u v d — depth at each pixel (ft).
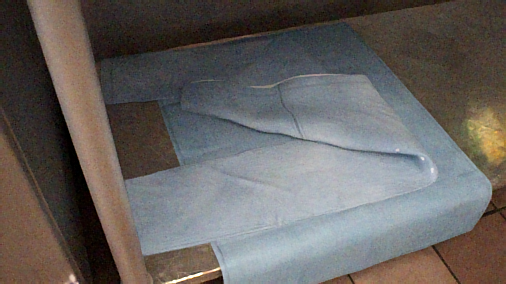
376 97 3.361
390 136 2.930
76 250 2.246
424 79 3.550
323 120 3.058
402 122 3.190
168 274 2.383
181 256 2.457
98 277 3.114
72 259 2.078
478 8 4.314
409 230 2.777
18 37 2.089
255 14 3.910
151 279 2.337
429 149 3.052
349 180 2.833
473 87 3.515
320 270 2.721
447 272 3.253
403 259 3.311
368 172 2.885
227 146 2.991
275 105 3.234
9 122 1.439
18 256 1.805
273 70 3.462
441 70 3.637
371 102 3.319
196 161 2.894
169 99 3.262
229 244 2.511
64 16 1.134
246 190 2.751
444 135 3.144
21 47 2.113
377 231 2.671
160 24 3.663
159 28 3.686
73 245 2.188
